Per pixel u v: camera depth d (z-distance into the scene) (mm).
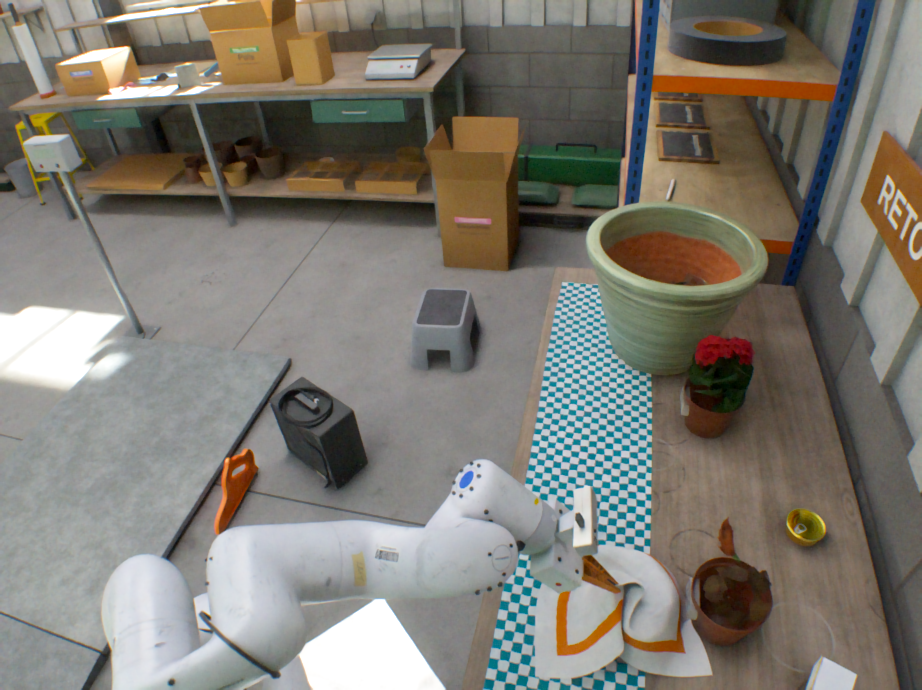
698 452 1159
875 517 993
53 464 2328
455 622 1770
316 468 2224
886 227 1039
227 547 562
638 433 1210
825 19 1483
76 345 3024
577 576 772
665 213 1357
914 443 929
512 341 2755
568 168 3631
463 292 2706
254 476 2249
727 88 1327
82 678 1656
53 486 2236
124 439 2409
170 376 2697
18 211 4508
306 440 2016
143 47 4112
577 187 3606
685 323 1168
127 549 1997
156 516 2099
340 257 3457
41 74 3625
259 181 3878
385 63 3082
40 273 3669
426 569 613
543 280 3109
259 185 3827
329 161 3837
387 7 3568
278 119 4244
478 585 638
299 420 2067
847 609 884
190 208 4174
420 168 3712
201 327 3046
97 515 2117
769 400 1245
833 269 1324
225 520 2090
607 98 3576
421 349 2600
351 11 3636
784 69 1343
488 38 3525
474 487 724
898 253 985
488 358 2679
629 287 1139
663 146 2014
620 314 1243
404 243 3517
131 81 3694
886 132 1056
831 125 1308
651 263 1422
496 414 2415
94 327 3137
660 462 1150
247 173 3872
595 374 1353
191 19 3913
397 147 4159
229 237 3775
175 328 3060
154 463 2296
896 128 1033
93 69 3477
